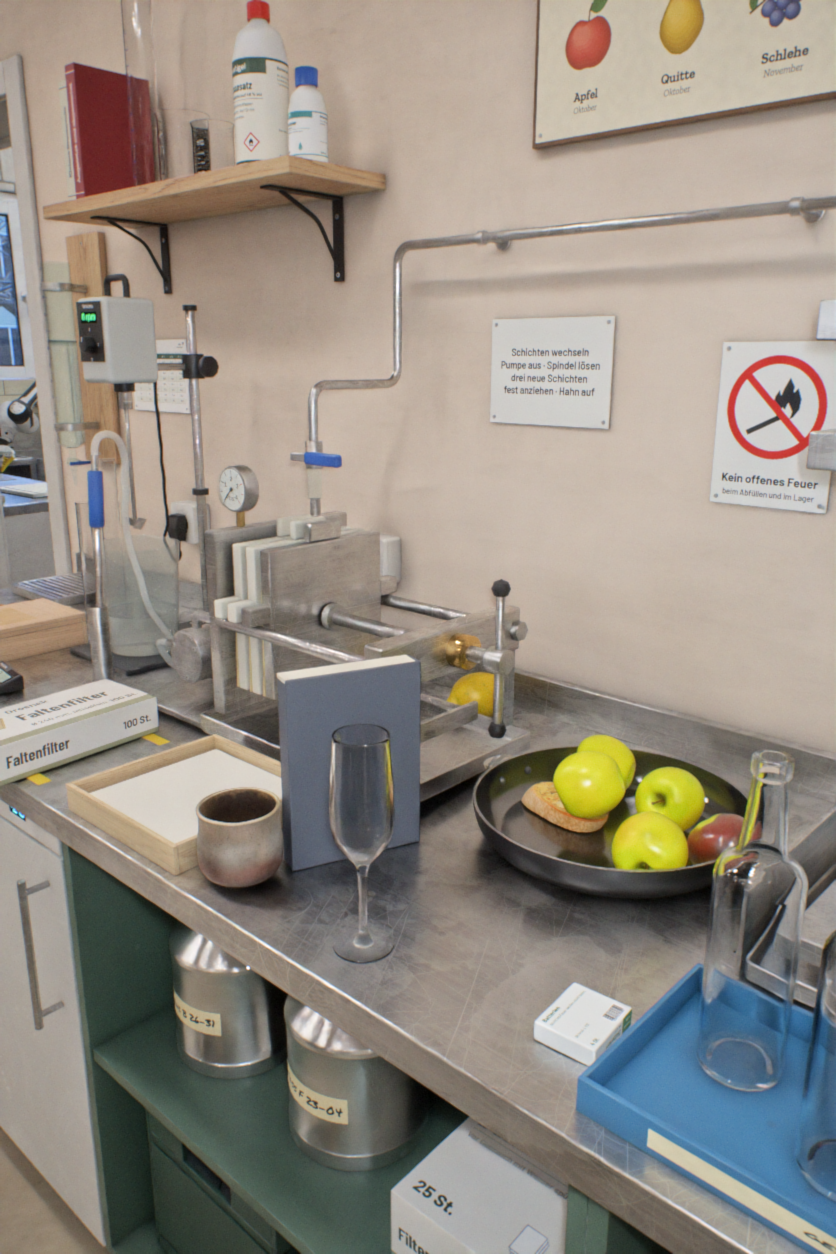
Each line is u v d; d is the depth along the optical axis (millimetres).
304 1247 1073
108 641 1559
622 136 1236
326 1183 1151
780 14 1068
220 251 1828
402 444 1608
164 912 1422
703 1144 674
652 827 967
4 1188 1714
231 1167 1173
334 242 1612
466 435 1510
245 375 1852
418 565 1639
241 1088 1300
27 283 2322
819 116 1075
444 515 1576
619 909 970
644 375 1283
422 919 952
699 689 1322
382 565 1636
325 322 1674
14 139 2228
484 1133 1105
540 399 1397
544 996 837
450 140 1419
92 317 1592
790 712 1239
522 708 1519
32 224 2250
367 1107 1145
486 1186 1034
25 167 2220
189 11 1751
